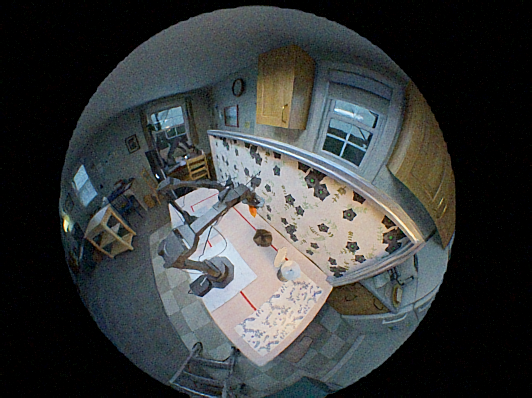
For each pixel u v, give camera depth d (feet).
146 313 1.779
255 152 1.886
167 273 3.427
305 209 1.619
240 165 2.513
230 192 1.207
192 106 5.305
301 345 1.335
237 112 4.321
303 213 1.691
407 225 0.398
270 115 2.334
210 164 8.524
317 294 1.567
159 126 12.781
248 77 2.690
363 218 0.929
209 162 8.567
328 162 0.915
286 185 1.704
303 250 2.136
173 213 2.871
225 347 1.776
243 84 3.029
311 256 2.045
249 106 3.670
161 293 2.730
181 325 2.046
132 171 4.703
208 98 5.480
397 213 0.487
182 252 0.725
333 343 1.517
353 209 1.004
